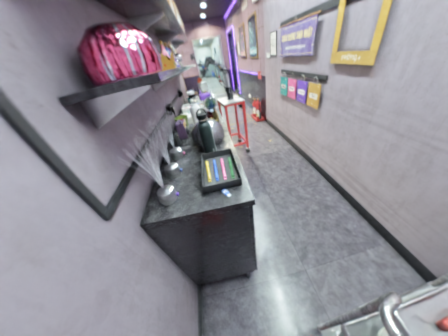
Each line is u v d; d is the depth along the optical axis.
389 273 0.953
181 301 0.720
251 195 0.593
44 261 0.240
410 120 0.824
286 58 1.990
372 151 1.111
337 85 1.296
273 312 0.909
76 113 0.375
